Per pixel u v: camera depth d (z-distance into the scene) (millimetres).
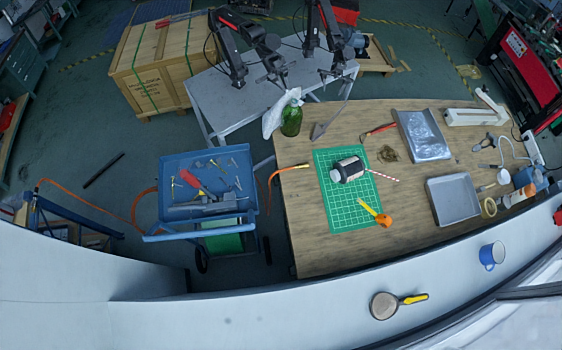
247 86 1224
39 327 325
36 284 363
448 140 1110
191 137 2014
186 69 1632
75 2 3006
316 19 1071
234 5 2548
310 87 1235
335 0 2439
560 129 2100
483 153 1095
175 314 645
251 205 1011
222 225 1214
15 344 235
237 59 1062
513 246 717
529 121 1927
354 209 968
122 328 613
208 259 1567
